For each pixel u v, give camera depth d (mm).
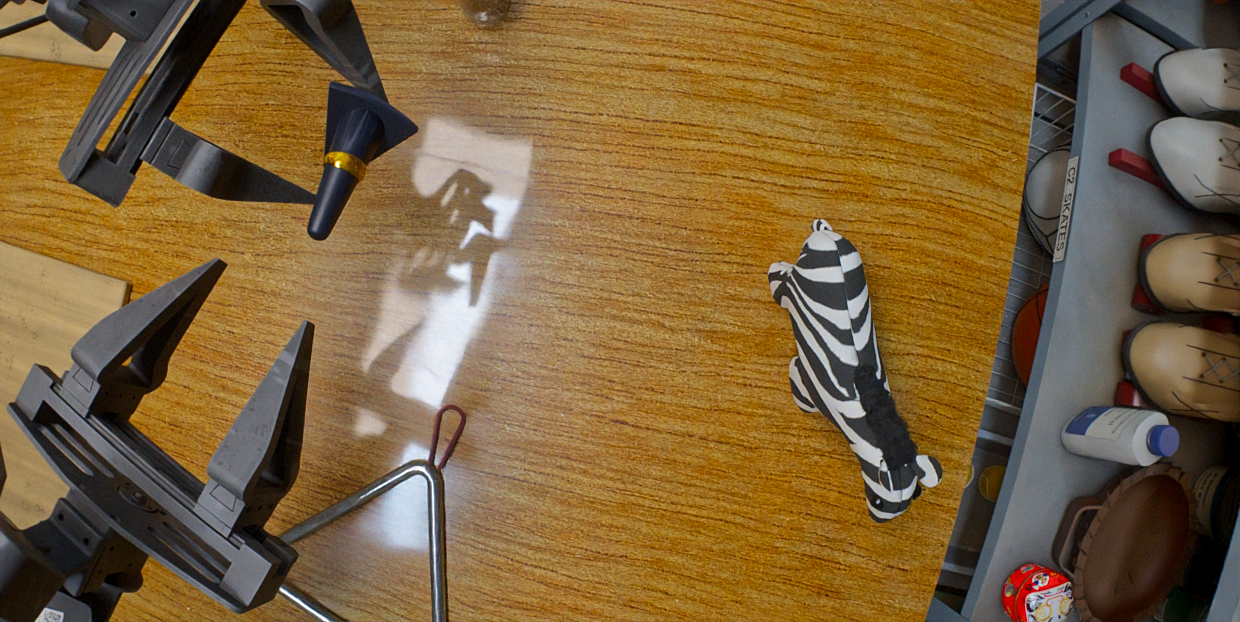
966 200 509
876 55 512
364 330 504
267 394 274
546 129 509
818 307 413
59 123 509
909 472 372
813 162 509
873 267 507
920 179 509
